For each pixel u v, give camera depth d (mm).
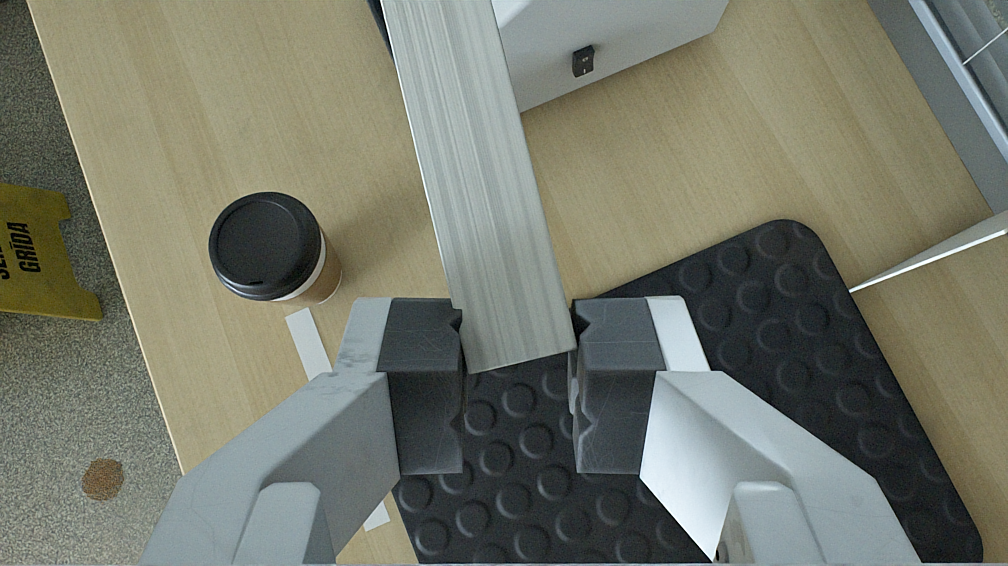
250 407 492
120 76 542
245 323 503
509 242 91
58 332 1432
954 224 498
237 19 548
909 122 513
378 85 533
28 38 1559
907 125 513
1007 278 490
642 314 89
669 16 466
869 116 515
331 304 503
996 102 498
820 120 516
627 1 423
